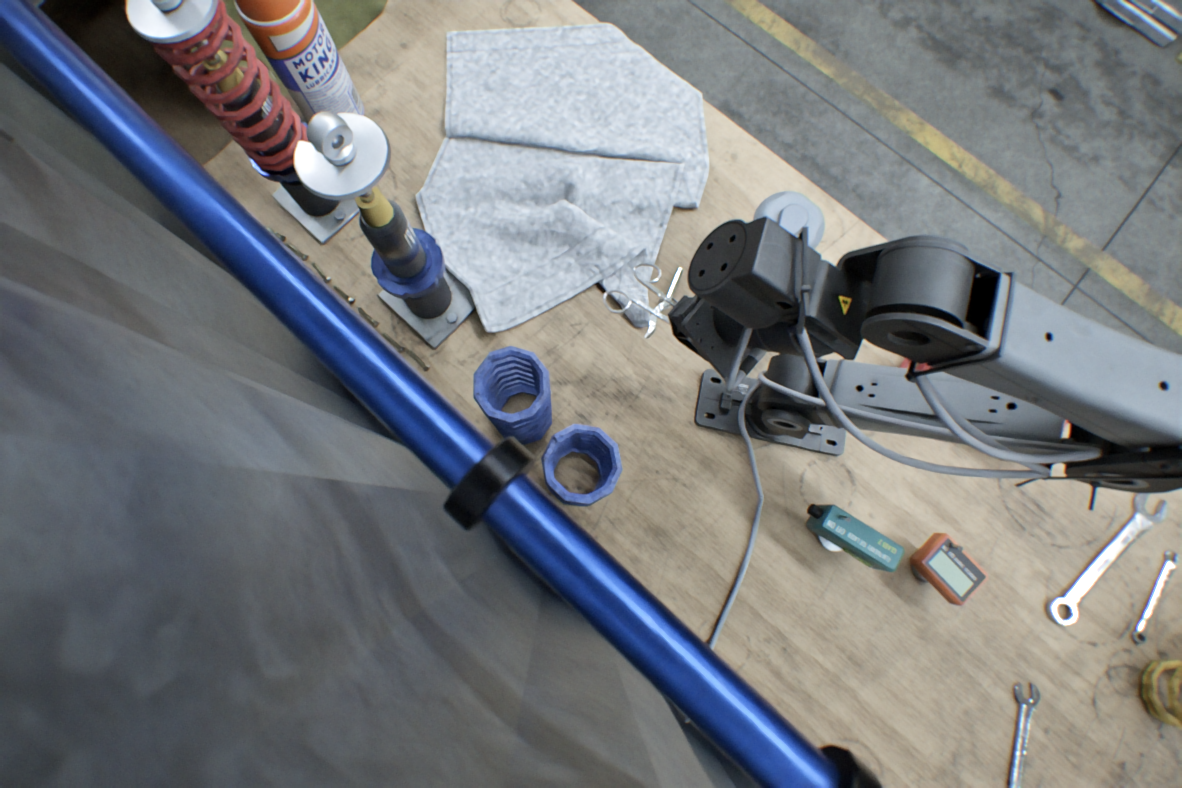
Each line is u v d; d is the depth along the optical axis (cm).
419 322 75.9
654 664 20.5
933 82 184.4
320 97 74.8
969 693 66.7
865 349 75.8
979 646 67.8
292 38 65.5
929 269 35.1
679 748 42.3
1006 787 64.5
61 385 15.4
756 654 67.7
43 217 34.3
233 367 44.6
